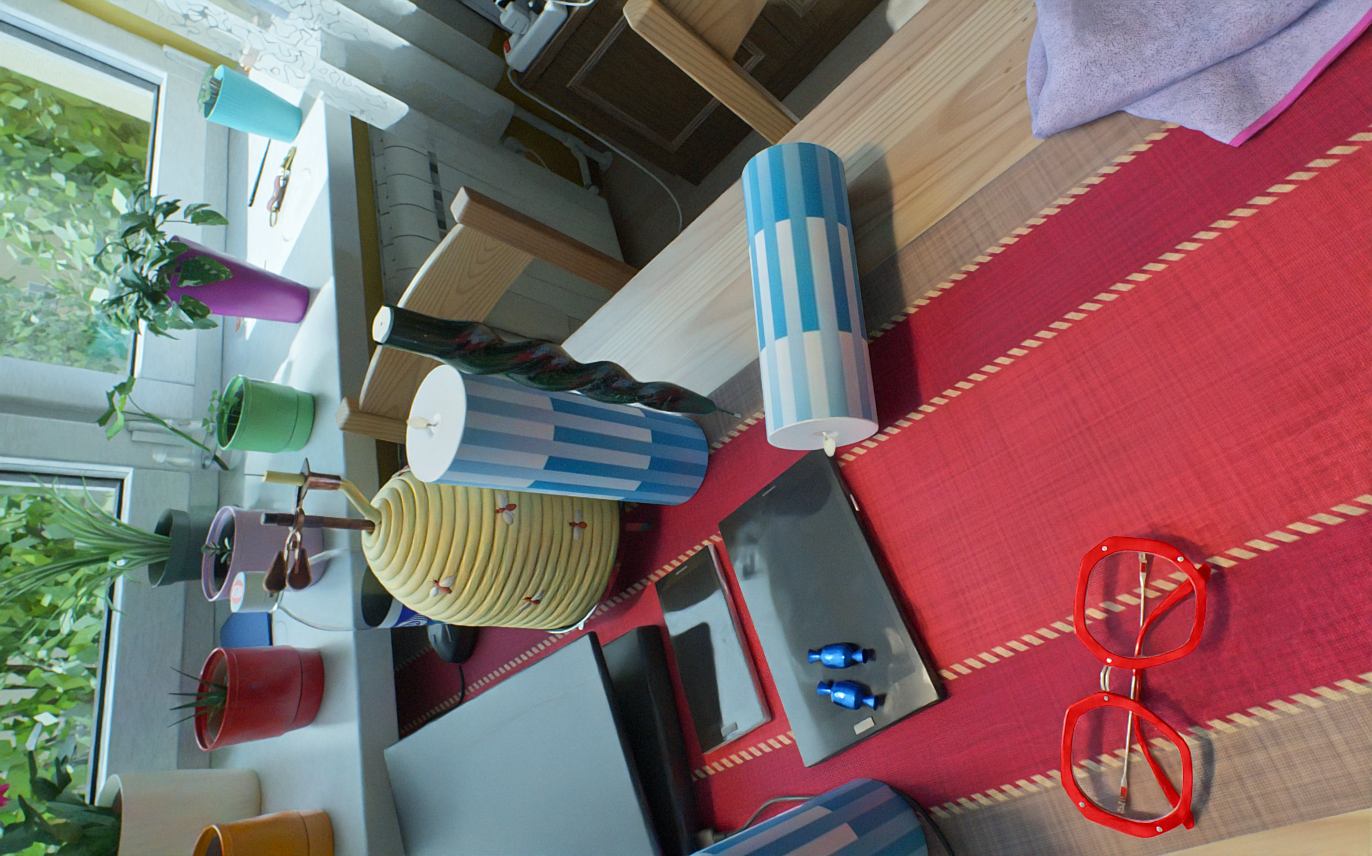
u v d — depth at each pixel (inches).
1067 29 15.95
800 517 19.87
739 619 21.15
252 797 31.50
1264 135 14.87
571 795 20.74
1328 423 13.41
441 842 24.16
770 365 18.07
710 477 22.82
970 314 18.25
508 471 17.84
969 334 18.18
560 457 18.68
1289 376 13.91
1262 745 13.18
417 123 46.98
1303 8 14.27
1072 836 14.83
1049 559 16.07
